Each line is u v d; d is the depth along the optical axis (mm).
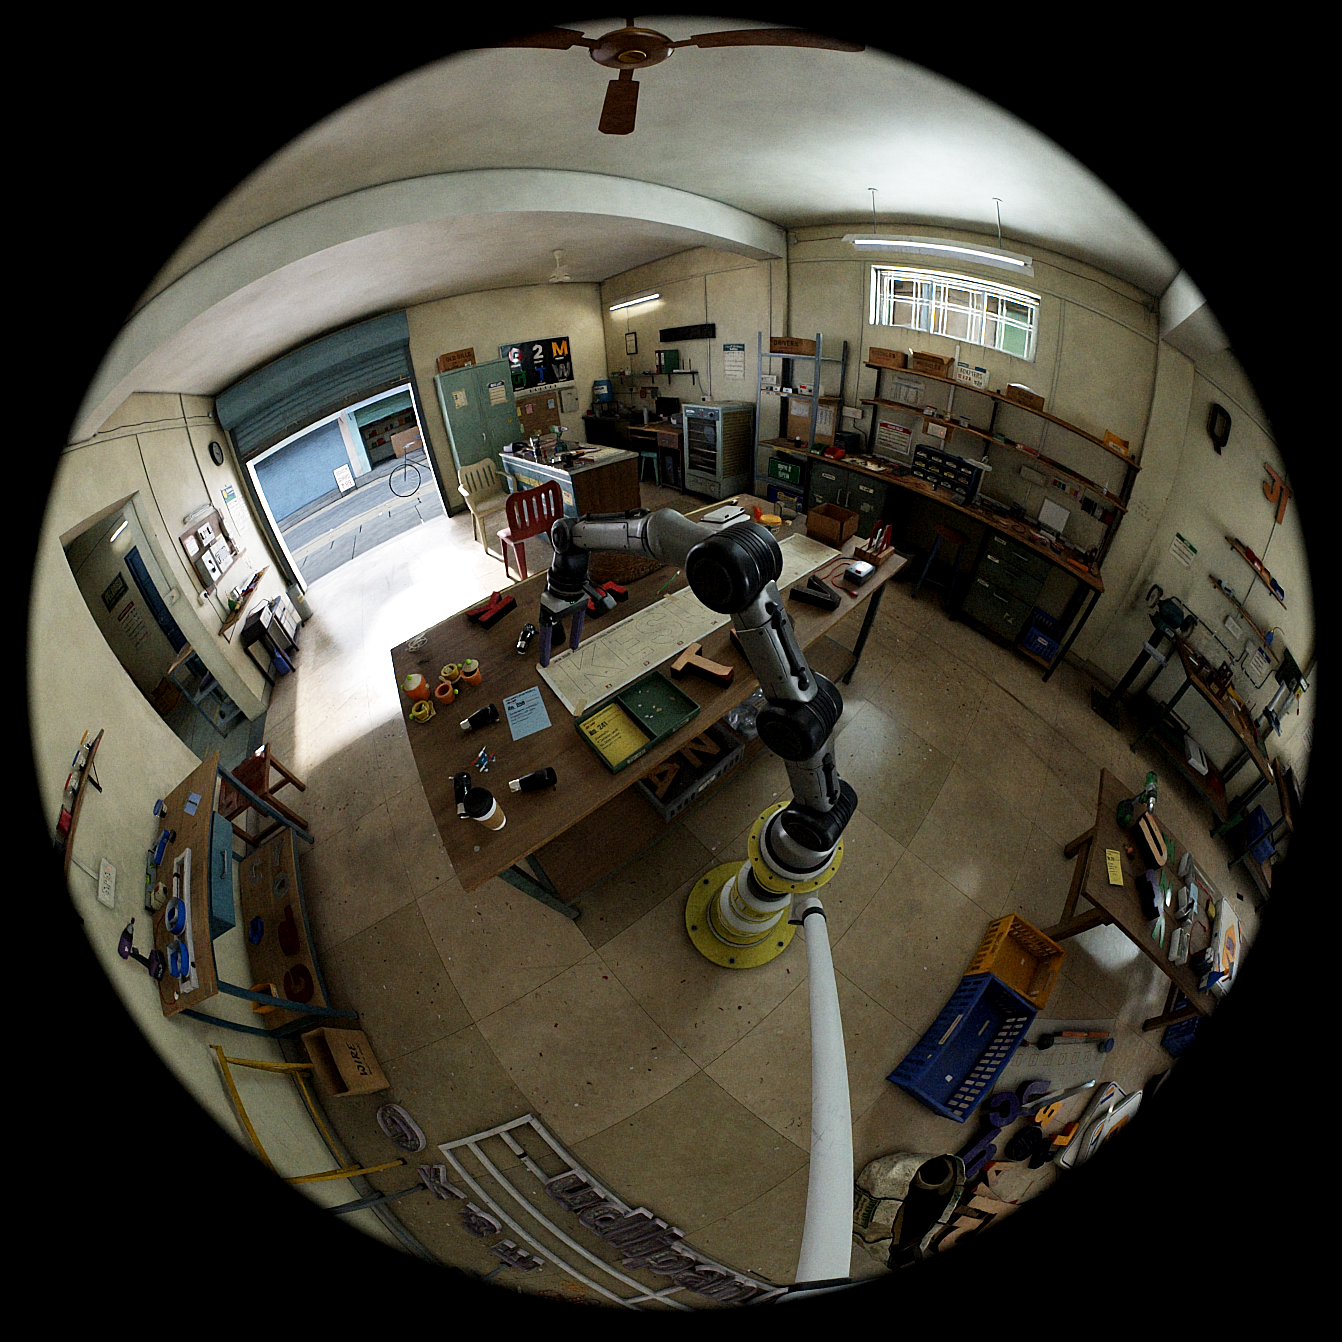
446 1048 759
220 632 1536
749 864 827
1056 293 710
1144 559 1161
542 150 593
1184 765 861
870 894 1199
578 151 668
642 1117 646
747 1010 942
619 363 4469
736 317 2844
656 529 383
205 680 1542
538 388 4241
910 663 2094
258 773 1148
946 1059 615
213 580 1459
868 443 2691
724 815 1519
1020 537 1656
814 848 477
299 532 6352
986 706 1797
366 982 878
